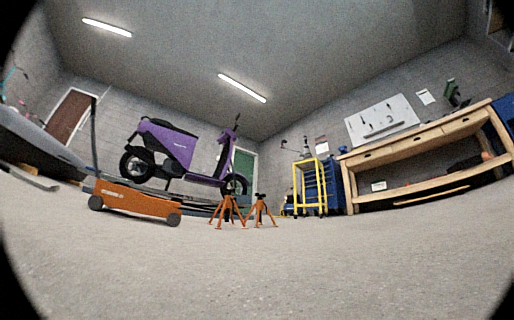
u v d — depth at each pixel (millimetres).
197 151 3275
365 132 2000
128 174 903
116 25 827
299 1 1059
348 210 1464
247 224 923
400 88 1534
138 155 926
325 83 2383
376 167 1732
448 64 738
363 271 131
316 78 2301
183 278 117
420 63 1176
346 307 69
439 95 960
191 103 2972
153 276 97
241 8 1176
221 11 1188
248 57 1963
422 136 924
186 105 3020
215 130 3839
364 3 859
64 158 381
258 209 863
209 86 2535
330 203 1805
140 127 1044
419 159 1195
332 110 2739
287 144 3663
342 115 2499
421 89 1213
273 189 3573
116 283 54
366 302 67
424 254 101
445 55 742
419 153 1157
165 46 1523
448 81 655
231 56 1927
